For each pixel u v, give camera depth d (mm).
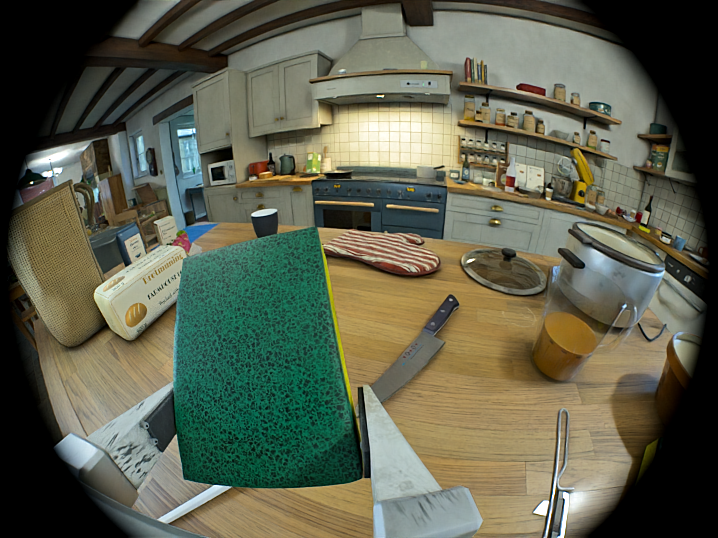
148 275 380
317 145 2395
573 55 1095
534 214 1533
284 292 90
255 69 1815
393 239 675
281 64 1757
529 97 1388
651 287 248
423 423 252
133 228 603
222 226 956
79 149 3167
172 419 66
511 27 1202
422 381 309
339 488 185
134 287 345
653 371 211
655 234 1024
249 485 56
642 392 191
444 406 270
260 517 147
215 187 2345
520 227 1614
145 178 3567
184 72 2015
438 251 672
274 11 1332
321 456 62
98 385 238
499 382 289
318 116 1953
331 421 68
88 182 3860
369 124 2138
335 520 153
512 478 167
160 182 3454
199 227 977
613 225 1263
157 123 2857
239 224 960
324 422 68
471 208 1697
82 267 298
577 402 225
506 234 1687
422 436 237
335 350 80
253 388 73
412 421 256
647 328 300
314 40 1800
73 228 272
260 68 1808
